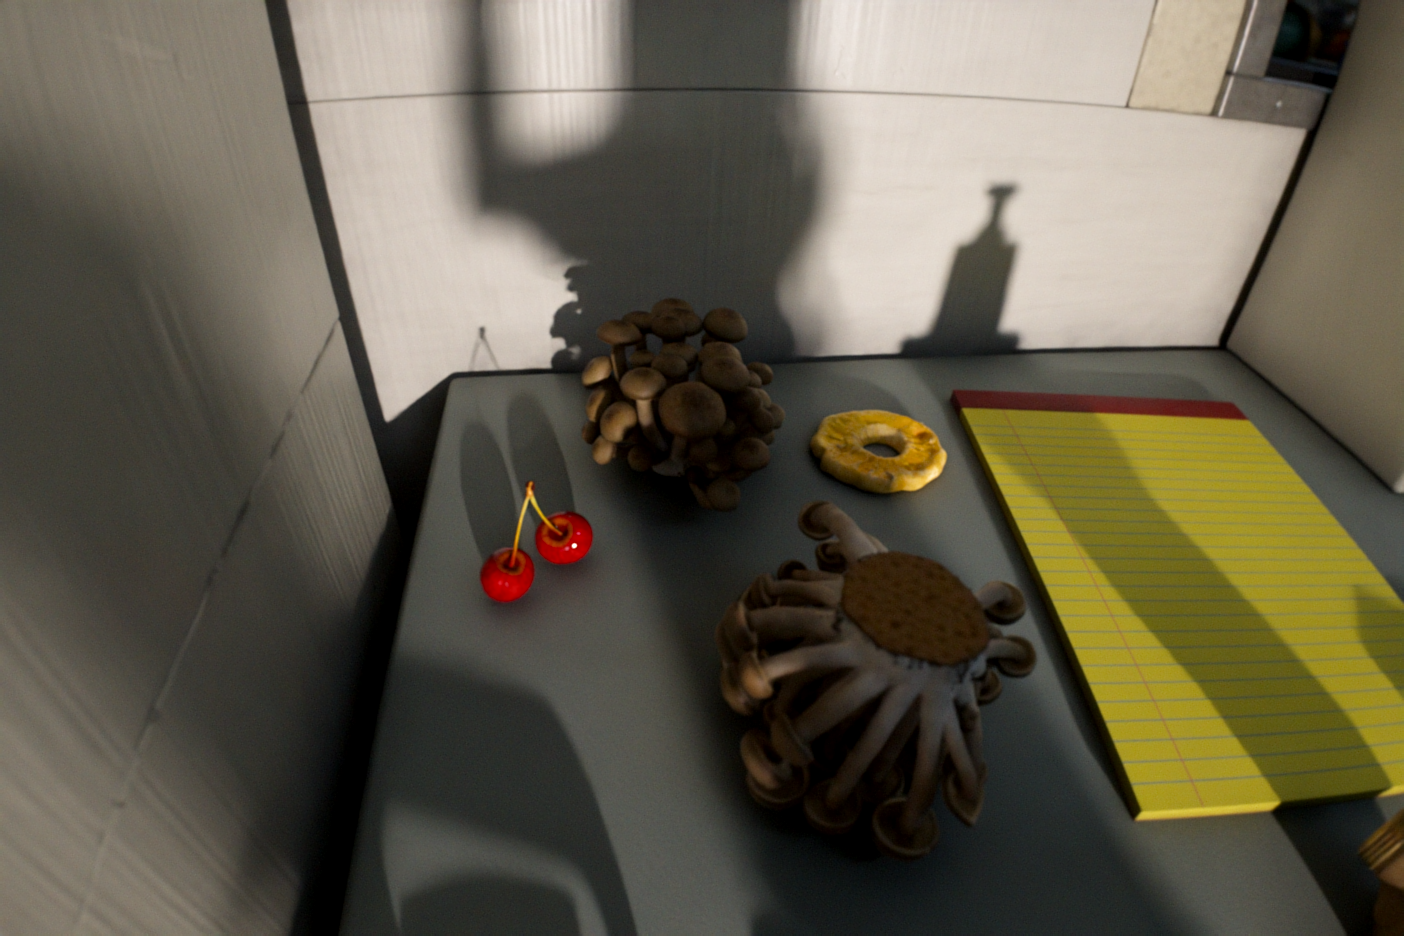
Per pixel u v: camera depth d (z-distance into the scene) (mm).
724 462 377
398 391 522
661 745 298
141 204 194
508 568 340
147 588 191
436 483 420
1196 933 238
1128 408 488
